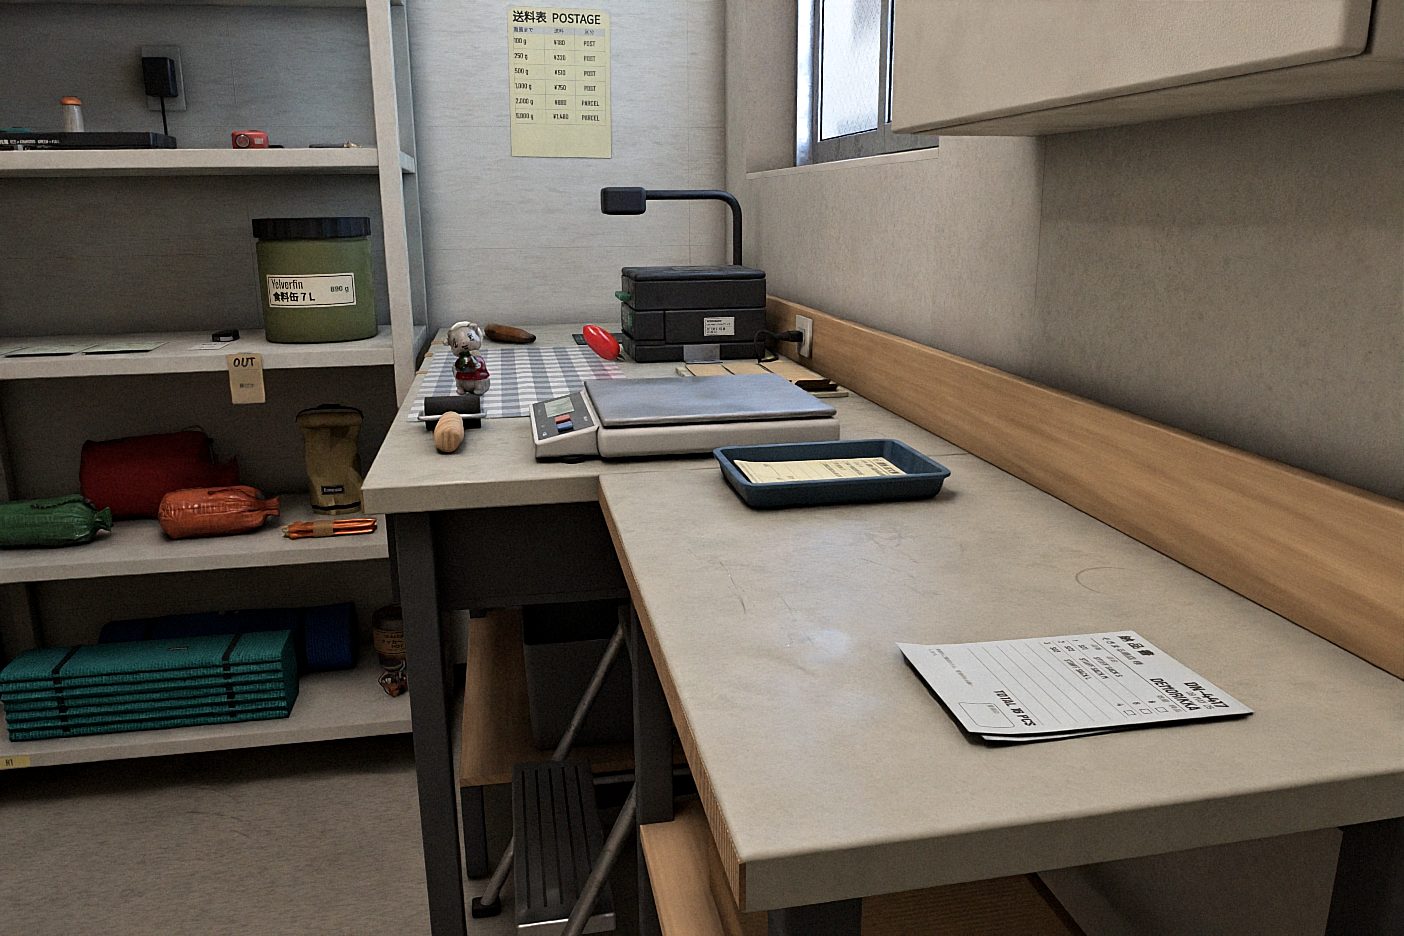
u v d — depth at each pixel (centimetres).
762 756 47.6
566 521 105.0
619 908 164.5
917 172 121.6
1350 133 59.2
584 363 166.8
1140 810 43.5
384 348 180.4
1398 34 42.6
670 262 227.0
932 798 44.1
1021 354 99.4
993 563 72.9
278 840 182.5
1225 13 48.8
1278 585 62.9
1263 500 63.8
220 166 168.2
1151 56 54.5
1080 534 79.1
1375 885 51.4
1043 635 60.7
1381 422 58.2
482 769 168.4
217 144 203.9
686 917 88.5
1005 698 52.1
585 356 174.4
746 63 200.6
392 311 178.8
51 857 177.4
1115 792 44.3
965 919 79.1
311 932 159.0
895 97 90.0
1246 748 47.8
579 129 216.4
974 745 48.4
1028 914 79.5
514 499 97.3
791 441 104.5
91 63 196.1
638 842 104.5
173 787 199.4
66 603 219.5
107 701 190.2
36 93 195.5
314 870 174.2
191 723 194.1
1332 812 45.8
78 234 202.9
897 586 68.7
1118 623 62.3
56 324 206.0
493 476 97.6
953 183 112.1
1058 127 82.9
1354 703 51.9
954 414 108.2
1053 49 64.1
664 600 66.6
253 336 199.3
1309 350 63.3
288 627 213.4
